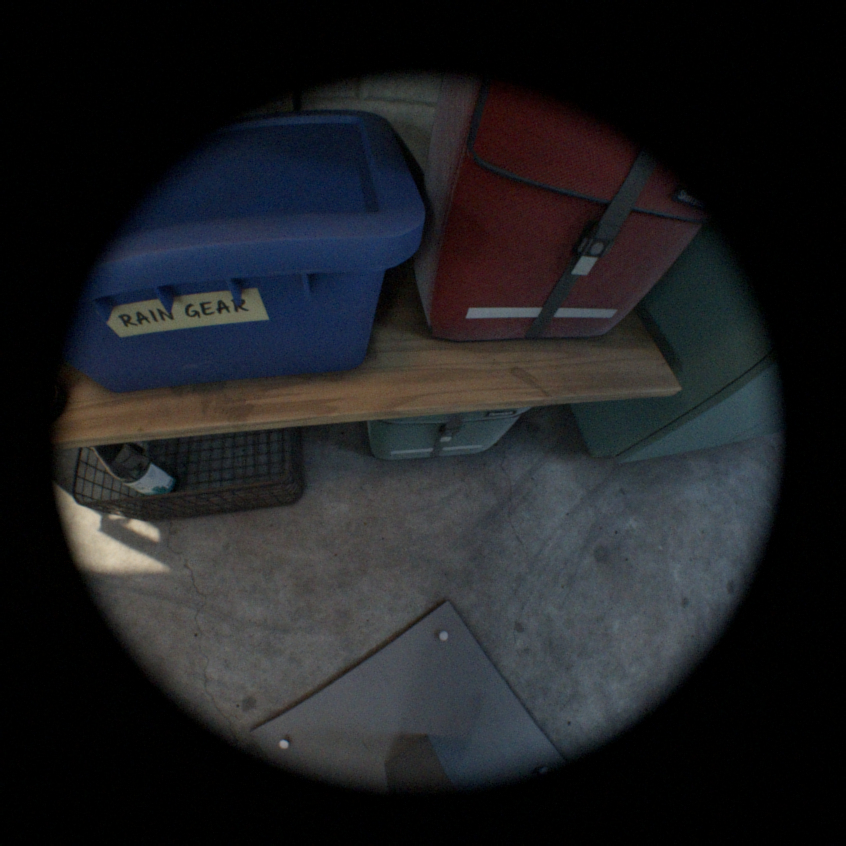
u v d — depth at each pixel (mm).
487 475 816
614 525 802
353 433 816
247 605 610
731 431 746
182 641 556
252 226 193
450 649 617
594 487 844
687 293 549
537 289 372
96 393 331
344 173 255
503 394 412
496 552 732
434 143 289
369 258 217
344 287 264
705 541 816
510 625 663
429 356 423
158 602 580
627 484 863
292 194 230
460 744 537
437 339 435
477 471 817
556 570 731
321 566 667
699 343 542
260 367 351
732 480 930
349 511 727
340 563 675
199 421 337
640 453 740
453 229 293
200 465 722
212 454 738
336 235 198
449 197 273
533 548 747
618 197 261
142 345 273
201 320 263
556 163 231
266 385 369
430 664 600
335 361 367
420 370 410
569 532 777
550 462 859
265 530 682
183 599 592
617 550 772
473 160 237
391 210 221
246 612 604
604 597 715
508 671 620
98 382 308
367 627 626
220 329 280
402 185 241
